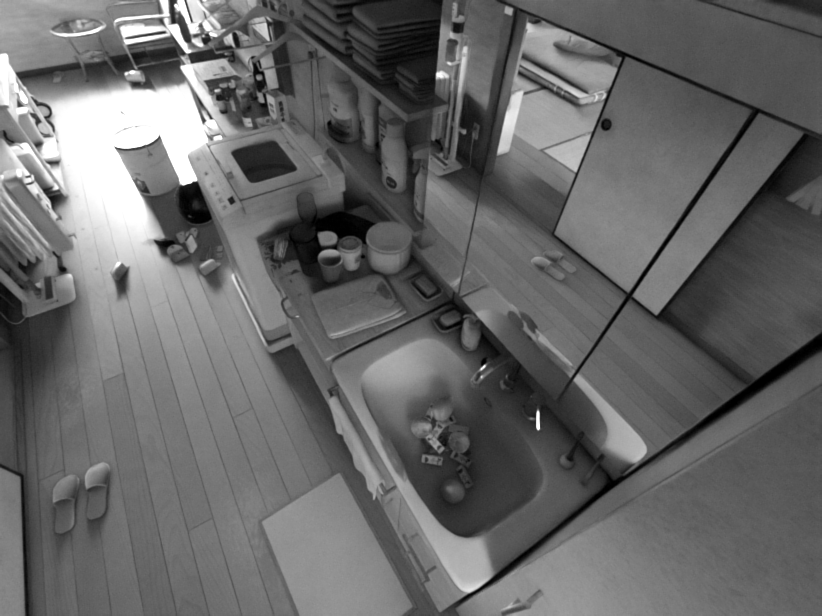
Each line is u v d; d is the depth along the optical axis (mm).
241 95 2364
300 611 1583
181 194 2835
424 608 1603
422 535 1213
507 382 1288
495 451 1344
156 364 2262
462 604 1407
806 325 467
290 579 1647
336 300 1495
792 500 286
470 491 1270
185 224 3004
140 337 2372
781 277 470
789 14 376
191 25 3173
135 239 2892
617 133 570
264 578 1654
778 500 294
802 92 391
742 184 468
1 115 2678
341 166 1881
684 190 524
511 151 756
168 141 3717
